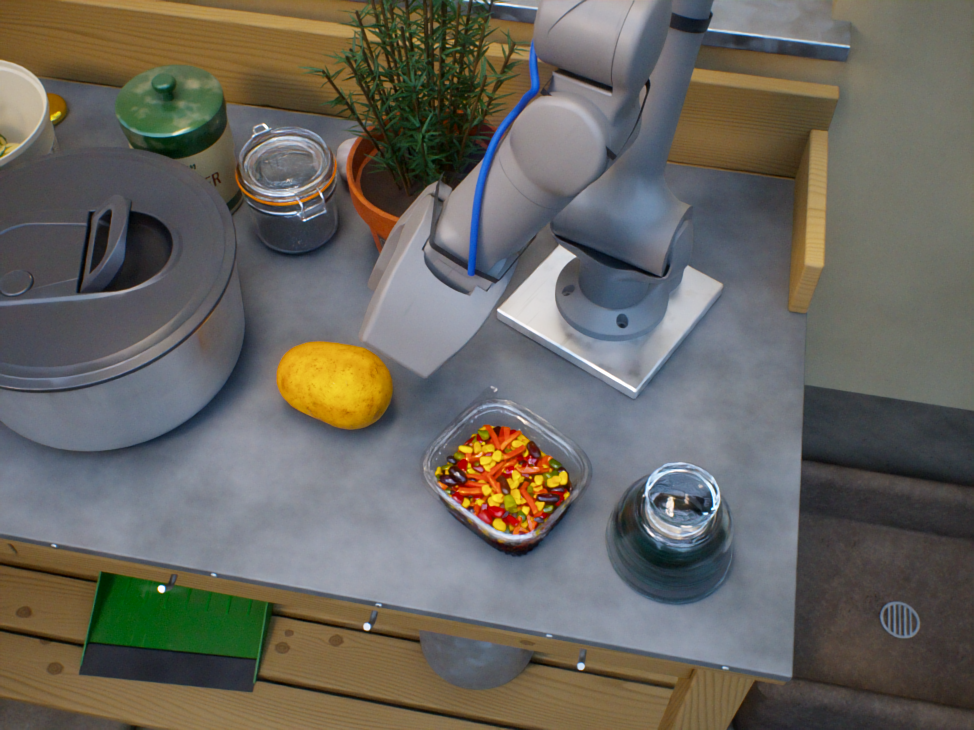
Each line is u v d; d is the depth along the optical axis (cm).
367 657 152.0
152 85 100.7
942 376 154.7
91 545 90.7
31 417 88.8
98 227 91.2
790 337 103.0
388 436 96.8
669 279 95.0
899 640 167.2
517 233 77.8
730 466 95.1
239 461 95.3
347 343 102.5
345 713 147.6
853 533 177.4
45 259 89.6
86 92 122.0
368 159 101.1
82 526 91.7
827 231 136.2
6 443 96.3
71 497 93.3
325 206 101.8
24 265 89.3
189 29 113.7
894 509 173.3
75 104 120.9
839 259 139.8
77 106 120.7
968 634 167.8
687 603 88.0
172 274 89.3
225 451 95.9
